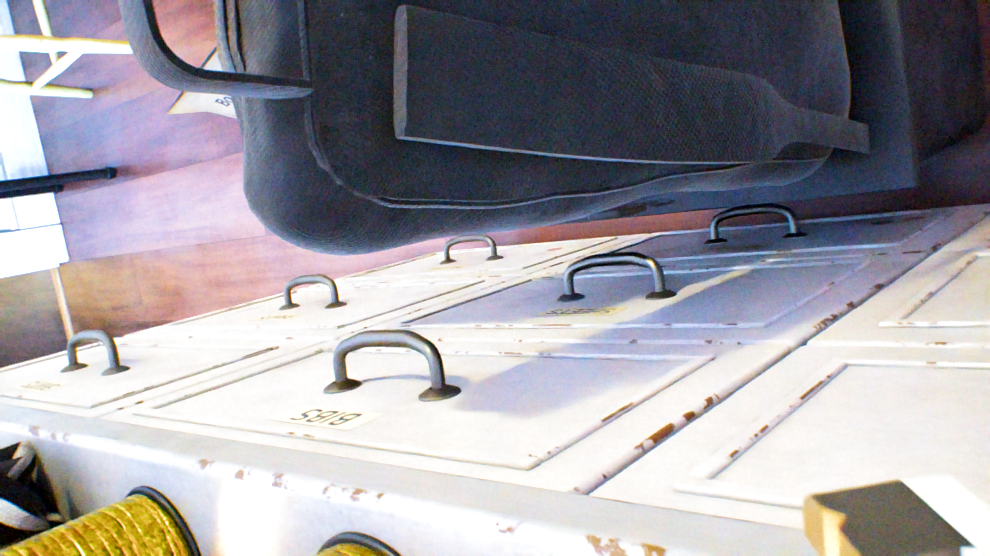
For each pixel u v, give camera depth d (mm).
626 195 509
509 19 421
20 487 442
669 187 542
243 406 539
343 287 1086
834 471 292
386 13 373
